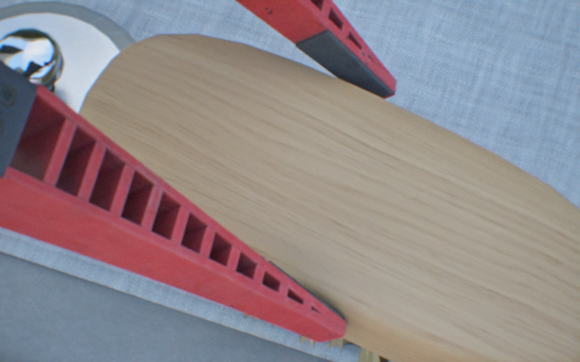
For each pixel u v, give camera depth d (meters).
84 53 0.409
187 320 0.379
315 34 0.359
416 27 0.426
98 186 0.292
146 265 0.302
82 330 0.377
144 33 0.423
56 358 0.373
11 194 0.271
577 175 0.402
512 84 0.416
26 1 0.428
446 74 0.418
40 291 0.382
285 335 0.376
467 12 0.429
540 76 0.418
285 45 0.422
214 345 0.376
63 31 0.413
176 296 0.381
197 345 0.375
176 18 0.426
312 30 0.357
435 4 0.430
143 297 0.380
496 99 0.414
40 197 0.272
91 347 0.375
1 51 0.387
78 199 0.277
